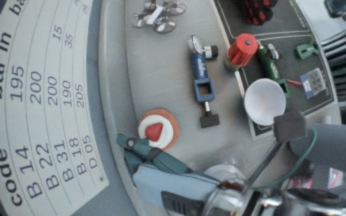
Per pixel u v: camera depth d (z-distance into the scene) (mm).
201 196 99
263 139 291
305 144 221
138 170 115
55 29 102
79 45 156
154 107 285
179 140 280
